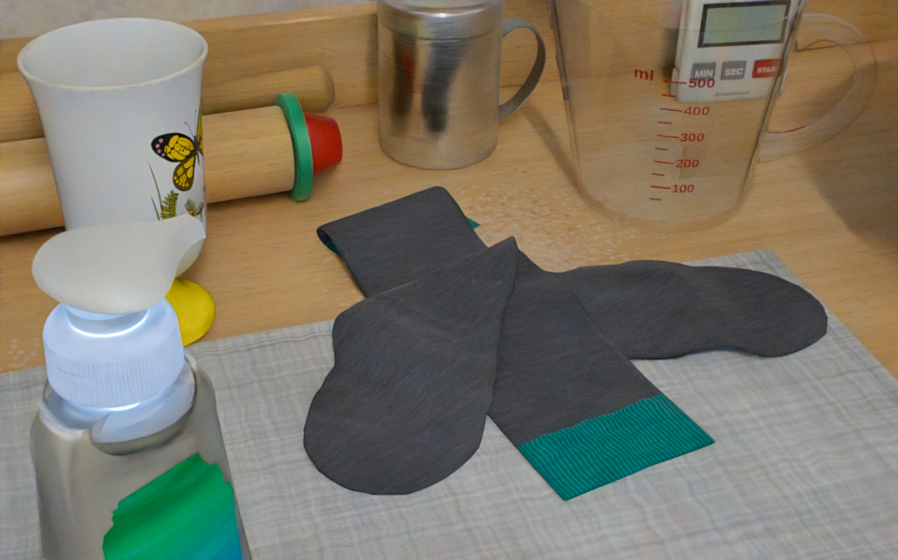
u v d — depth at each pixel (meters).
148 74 0.564
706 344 0.577
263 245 0.656
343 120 0.769
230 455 0.524
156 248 0.331
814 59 0.853
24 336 0.589
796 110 0.792
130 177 0.523
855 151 0.750
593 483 0.511
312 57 0.758
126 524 0.357
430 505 0.503
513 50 0.796
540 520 0.497
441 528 0.493
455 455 0.523
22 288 0.620
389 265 0.632
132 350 0.330
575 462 0.521
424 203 0.668
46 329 0.336
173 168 0.531
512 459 0.525
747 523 0.499
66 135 0.515
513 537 0.490
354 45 0.761
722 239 0.669
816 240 0.670
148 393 0.337
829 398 0.562
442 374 0.553
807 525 0.499
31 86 0.510
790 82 0.824
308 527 0.492
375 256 0.634
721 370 0.576
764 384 0.569
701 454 0.530
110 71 0.562
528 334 0.586
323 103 0.731
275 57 0.750
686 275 0.624
